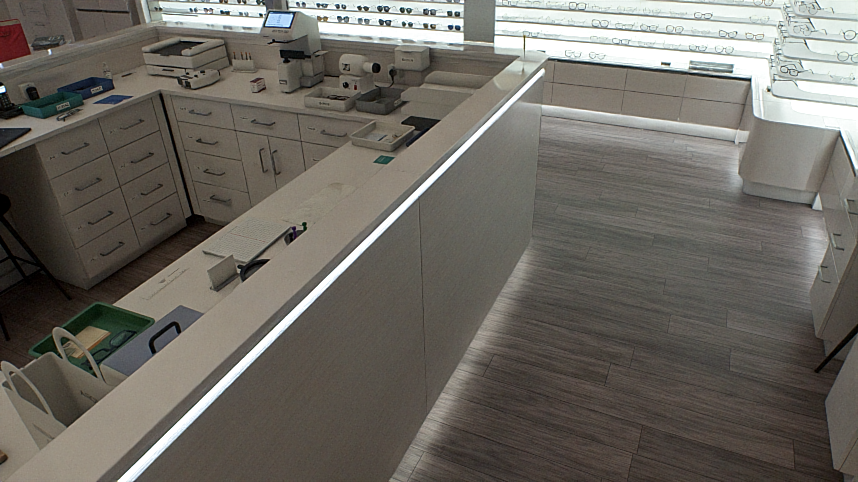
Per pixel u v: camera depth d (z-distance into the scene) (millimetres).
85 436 893
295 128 2929
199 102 3126
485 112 2093
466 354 2631
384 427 1837
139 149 3163
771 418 2268
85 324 1450
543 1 4859
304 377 1325
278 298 1186
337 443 1552
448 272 2090
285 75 2988
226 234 1804
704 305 2882
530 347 2659
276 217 1912
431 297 1983
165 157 3338
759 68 4448
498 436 2238
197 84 3138
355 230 1409
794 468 2070
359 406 1631
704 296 2943
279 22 2881
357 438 1664
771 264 3168
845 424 1947
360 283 1483
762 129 3587
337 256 1325
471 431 2262
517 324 2798
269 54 3394
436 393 2259
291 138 2974
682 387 2424
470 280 2359
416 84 3083
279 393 1243
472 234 2256
